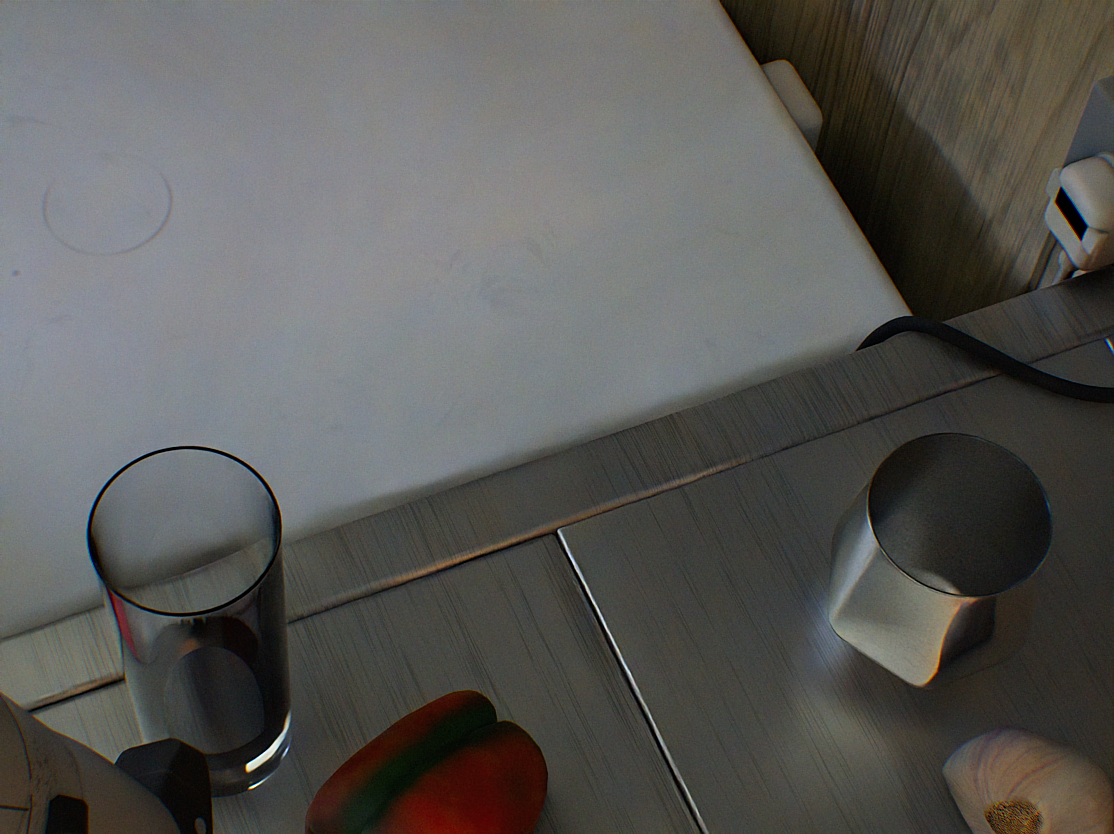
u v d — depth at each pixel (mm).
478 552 928
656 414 1091
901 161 1306
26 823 541
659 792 875
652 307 1121
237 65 1189
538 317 1114
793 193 1166
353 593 914
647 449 959
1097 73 1073
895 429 972
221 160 1154
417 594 915
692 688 900
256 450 1063
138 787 607
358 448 1067
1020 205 1188
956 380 988
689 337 1113
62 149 1152
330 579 916
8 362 1080
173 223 1131
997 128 1185
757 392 978
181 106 1172
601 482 949
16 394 1071
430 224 1140
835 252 1147
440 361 1096
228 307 1105
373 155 1162
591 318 1116
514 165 1164
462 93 1188
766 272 1138
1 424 1061
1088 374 995
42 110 1165
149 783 667
